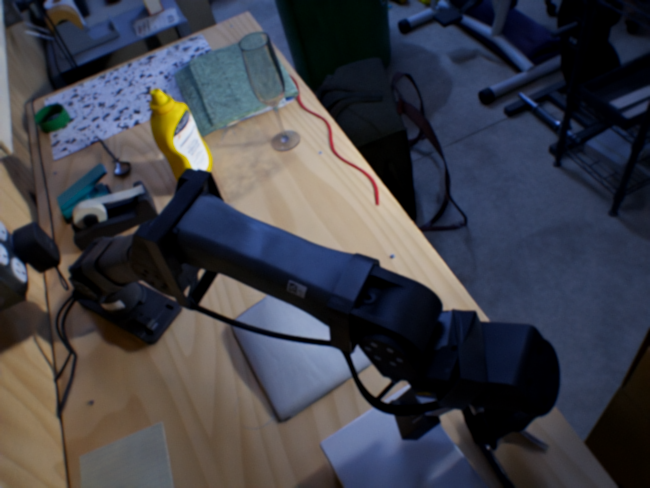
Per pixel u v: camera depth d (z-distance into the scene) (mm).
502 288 1767
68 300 785
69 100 1266
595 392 1513
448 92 2413
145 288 861
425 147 2230
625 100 1681
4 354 702
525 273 1785
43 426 713
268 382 725
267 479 657
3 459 599
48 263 742
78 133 1177
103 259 661
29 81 1445
